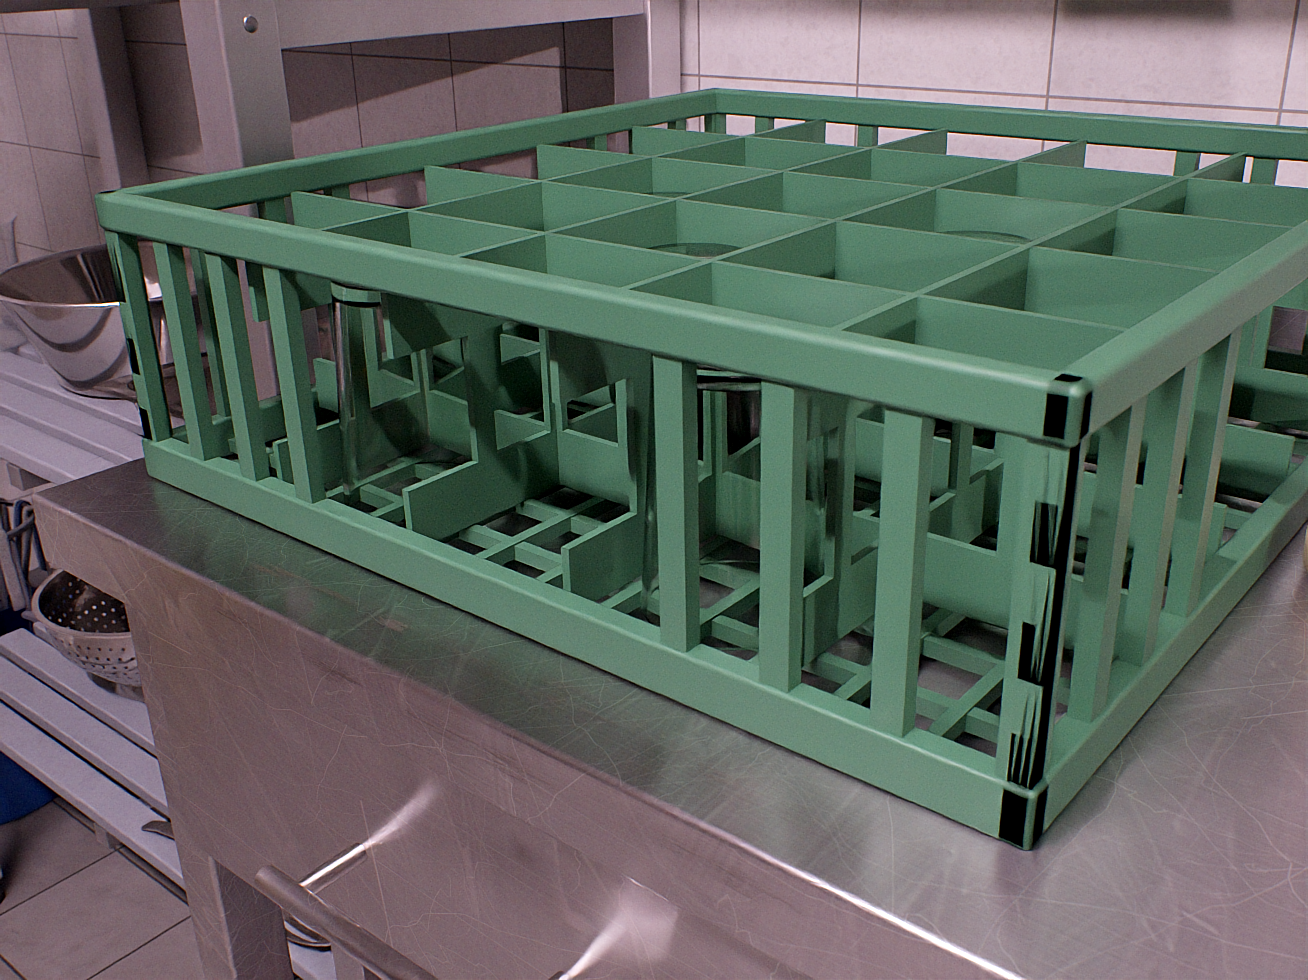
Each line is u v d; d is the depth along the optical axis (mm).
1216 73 808
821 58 981
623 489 610
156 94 1578
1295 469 607
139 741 1450
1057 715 463
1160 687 468
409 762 537
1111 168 868
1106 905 373
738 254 546
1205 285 424
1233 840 398
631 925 474
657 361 429
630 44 1030
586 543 513
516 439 648
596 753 448
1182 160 770
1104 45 845
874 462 630
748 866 403
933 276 576
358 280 516
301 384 576
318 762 589
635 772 438
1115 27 837
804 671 494
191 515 642
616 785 433
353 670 519
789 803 420
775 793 425
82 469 1103
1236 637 510
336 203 680
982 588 499
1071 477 351
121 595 639
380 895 592
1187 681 481
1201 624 493
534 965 526
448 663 506
